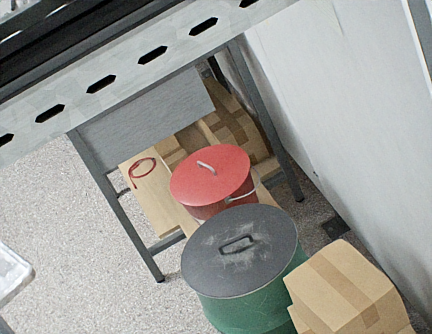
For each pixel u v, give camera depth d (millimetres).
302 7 2690
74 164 5039
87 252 4551
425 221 2670
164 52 910
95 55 885
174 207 4244
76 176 4966
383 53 2226
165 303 4151
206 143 4452
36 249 4701
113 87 905
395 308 2852
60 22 996
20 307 4468
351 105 2772
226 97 4289
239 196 3578
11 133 897
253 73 4000
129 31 891
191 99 3872
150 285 4256
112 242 4534
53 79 884
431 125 2173
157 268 4197
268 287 3213
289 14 2876
